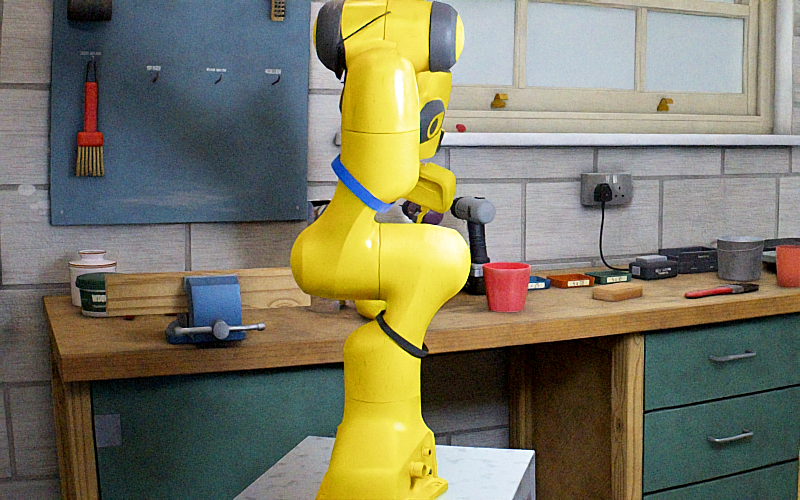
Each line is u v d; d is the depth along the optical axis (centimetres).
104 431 171.0
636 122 320.0
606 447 252.9
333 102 256.4
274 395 190.5
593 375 257.5
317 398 195.6
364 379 144.5
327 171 255.9
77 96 217.8
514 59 299.5
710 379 251.9
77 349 169.4
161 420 177.6
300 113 249.8
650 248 313.5
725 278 281.8
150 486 176.0
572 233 297.9
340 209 143.2
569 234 297.3
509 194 286.0
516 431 281.9
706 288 267.6
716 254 296.4
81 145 214.9
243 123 241.4
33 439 212.8
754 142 329.7
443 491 148.5
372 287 144.9
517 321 218.8
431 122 187.8
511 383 283.8
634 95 322.0
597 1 313.4
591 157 300.9
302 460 157.6
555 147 294.4
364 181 142.2
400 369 145.9
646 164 311.9
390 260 144.7
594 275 270.9
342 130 143.6
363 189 142.1
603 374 253.8
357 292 145.0
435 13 149.8
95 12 213.7
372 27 147.0
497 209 284.0
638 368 239.6
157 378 177.2
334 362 193.3
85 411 169.2
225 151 239.0
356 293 145.1
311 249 142.8
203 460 182.1
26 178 212.6
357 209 142.4
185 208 233.5
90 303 196.5
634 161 309.4
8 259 210.1
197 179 235.1
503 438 286.2
